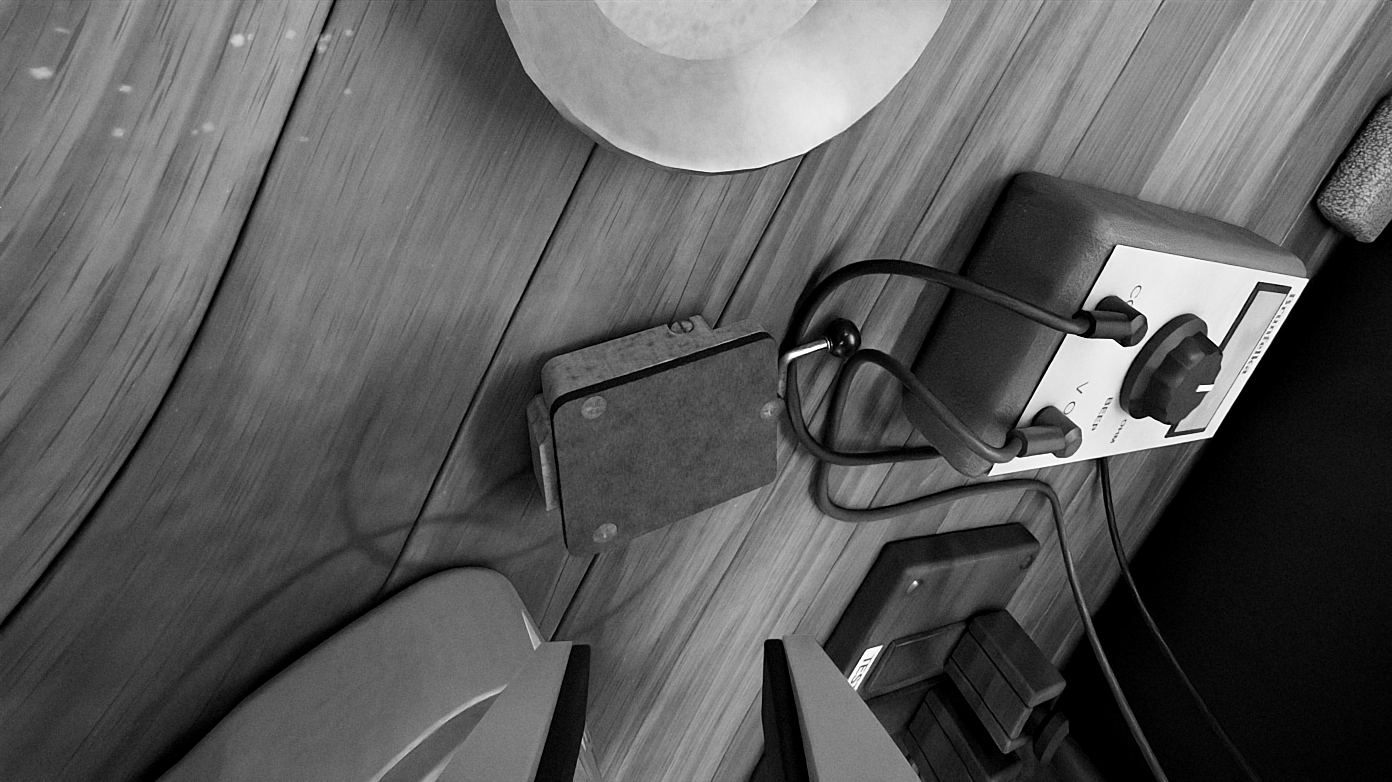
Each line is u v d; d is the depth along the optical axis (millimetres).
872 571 277
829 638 284
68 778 148
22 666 136
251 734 149
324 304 134
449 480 164
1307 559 415
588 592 202
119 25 104
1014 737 286
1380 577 397
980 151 217
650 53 142
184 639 147
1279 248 300
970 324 223
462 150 137
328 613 161
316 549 153
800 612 266
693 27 146
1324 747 403
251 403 134
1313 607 410
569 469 153
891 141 195
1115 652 465
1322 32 304
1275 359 442
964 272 231
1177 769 437
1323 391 426
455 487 165
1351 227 362
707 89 147
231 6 110
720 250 179
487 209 144
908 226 213
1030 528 346
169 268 119
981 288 185
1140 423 264
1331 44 313
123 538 134
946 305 235
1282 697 413
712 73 149
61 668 139
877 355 208
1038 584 381
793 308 201
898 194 205
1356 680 398
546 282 157
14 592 130
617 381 154
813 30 158
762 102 150
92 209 111
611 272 165
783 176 180
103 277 115
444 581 166
